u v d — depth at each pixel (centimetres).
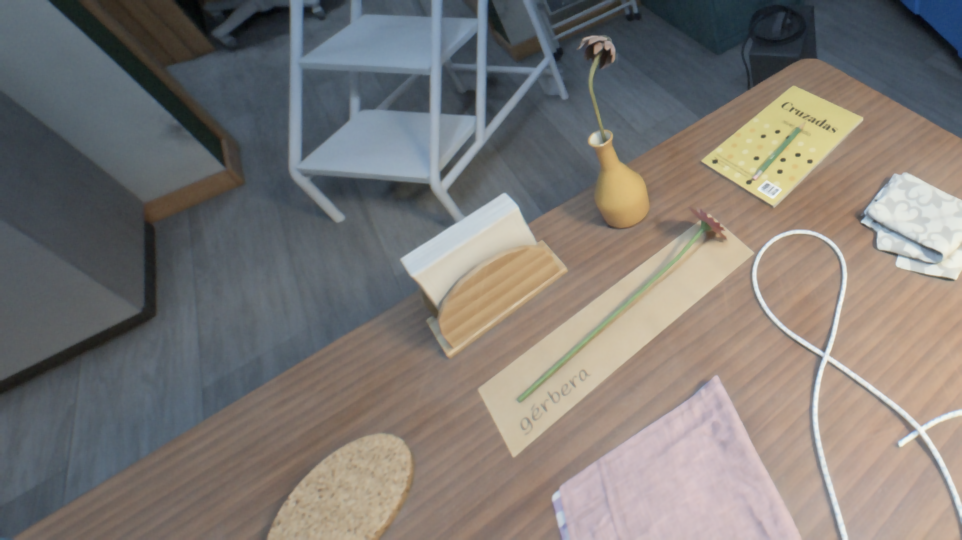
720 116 92.0
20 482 129.1
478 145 171.7
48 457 132.3
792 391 58.4
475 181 186.5
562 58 238.4
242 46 261.4
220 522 53.7
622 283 69.2
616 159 72.0
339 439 57.9
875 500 50.9
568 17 247.7
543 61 203.2
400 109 218.4
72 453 132.4
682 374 60.4
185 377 142.8
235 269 166.0
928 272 67.4
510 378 61.1
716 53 233.0
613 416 57.6
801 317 64.6
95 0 173.3
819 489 51.7
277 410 60.7
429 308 65.0
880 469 52.6
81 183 157.2
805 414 56.6
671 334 63.9
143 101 170.1
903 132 86.6
